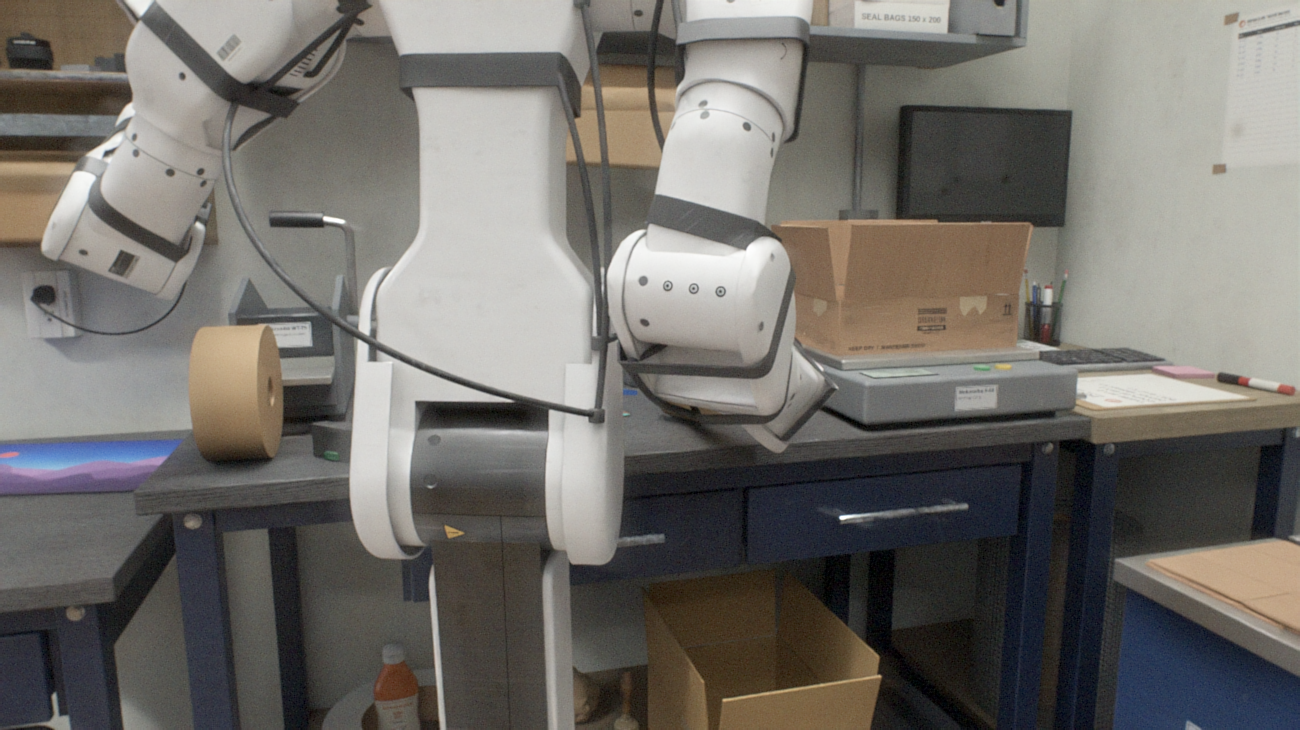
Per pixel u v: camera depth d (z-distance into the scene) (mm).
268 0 748
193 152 816
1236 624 1016
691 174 666
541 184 752
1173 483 1864
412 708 1680
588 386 742
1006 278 1419
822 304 1413
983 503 1355
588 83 1550
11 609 995
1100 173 2020
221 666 1095
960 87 2033
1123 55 1938
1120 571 1184
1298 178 1569
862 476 1303
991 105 2061
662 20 768
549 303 754
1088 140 2051
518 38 746
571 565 1196
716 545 1248
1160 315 1877
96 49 1567
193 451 1176
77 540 1132
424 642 1913
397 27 753
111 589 1019
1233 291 1706
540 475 748
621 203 1871
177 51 759
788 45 667
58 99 1564
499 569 784
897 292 1376
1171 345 1853
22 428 1644
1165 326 1865
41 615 1036
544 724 819
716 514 1240
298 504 1093
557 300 754
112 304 1651
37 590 999
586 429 738
